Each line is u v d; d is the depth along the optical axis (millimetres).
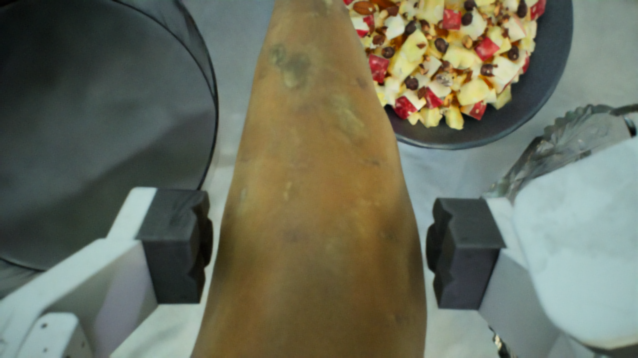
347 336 89
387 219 98
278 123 100
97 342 82
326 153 98
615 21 492
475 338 448
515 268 85
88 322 79
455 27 371
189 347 398
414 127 395
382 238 97
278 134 99
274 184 96
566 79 478
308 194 94
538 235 50
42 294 72
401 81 382
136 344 391
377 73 376
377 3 381
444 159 449
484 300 95
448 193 448
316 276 91
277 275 91
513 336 90
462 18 369
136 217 89
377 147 103
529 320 85
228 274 97
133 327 90
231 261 97
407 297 97
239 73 416
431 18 369
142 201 93
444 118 411
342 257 92
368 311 91
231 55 415
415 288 101
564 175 51
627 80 492
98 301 79
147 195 94
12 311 69
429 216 444
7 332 66
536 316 84
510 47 387
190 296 94
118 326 86
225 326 93
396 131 379
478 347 448
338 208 94
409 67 377
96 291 78
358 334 90
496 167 459
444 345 442
